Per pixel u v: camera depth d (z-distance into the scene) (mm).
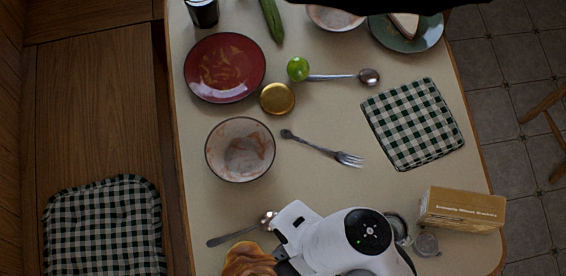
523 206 2039
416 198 1288
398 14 1414
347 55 1418
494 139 2134
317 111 1365
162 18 1810
